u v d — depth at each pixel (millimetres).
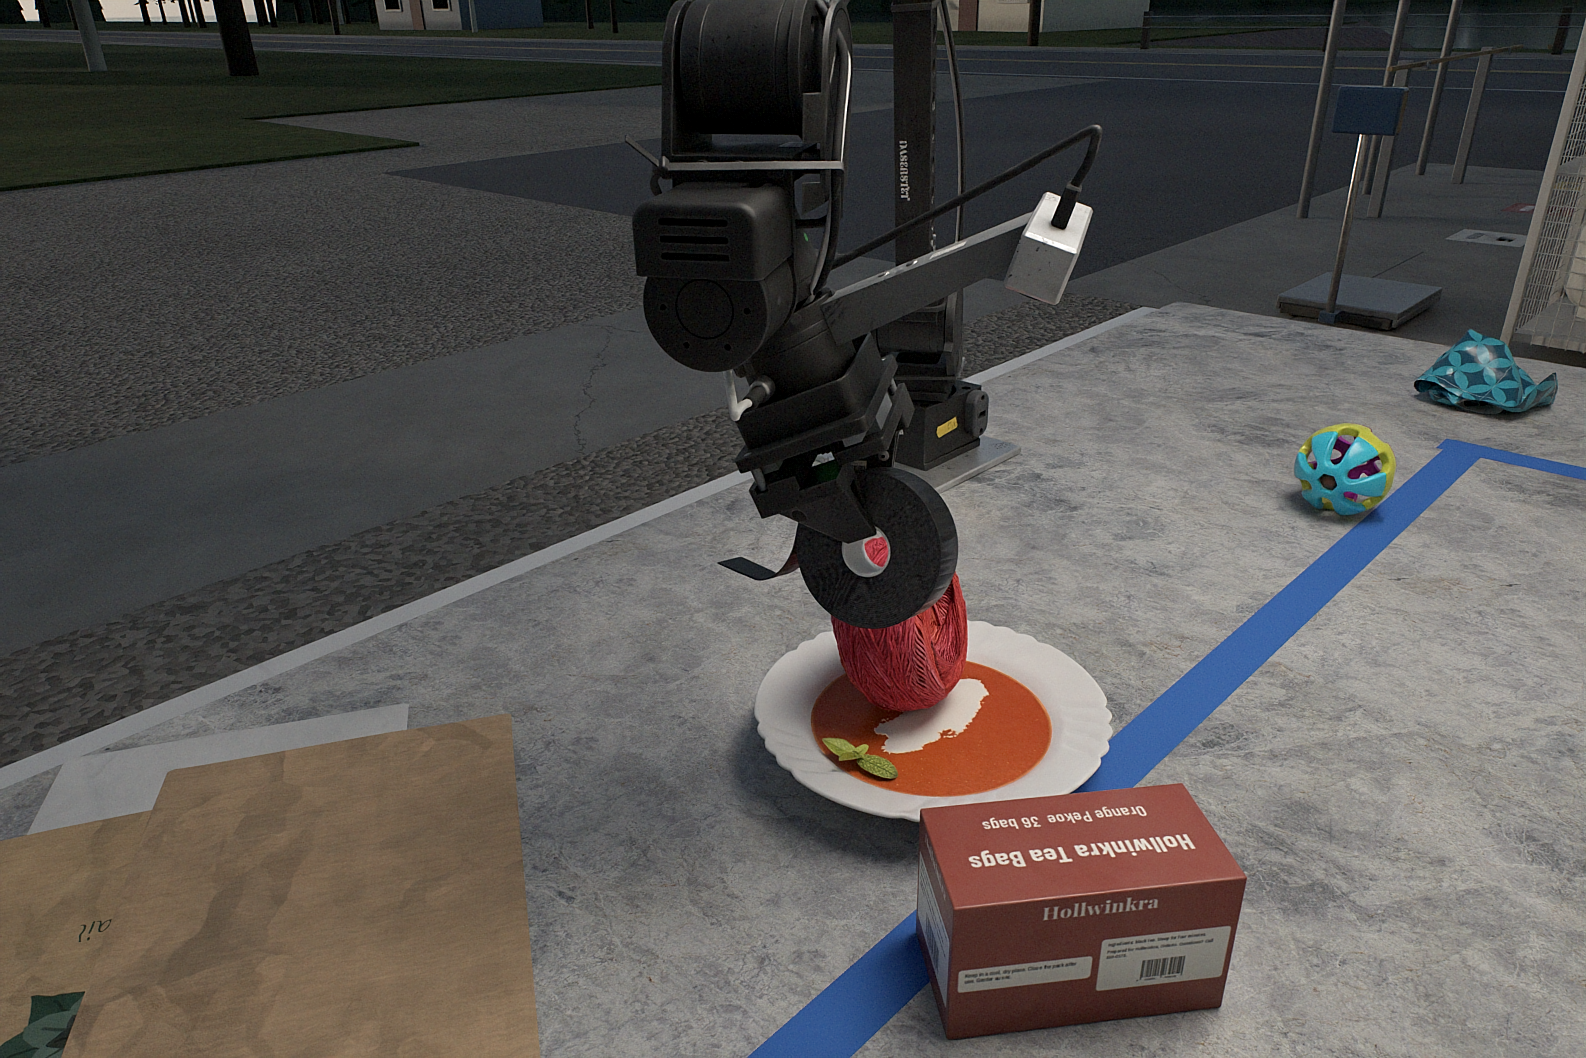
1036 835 524
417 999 545
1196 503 1054
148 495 2989
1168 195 6976
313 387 3807
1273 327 1590
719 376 3831
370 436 3364
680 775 700
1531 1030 519
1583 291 3830
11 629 2355
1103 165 8217
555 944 577
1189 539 985
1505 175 7398
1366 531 992
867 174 8050
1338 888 602
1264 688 774
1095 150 466
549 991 550
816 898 603
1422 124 10121
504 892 609
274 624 2352
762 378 541
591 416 3488
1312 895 598
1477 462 1130
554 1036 526
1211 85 14593
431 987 552
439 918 593
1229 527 1006
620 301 4809
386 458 3199
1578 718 736
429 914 596
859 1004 539
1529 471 1107
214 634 2319
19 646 2292
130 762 722
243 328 4522
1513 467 1116
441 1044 522
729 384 526
